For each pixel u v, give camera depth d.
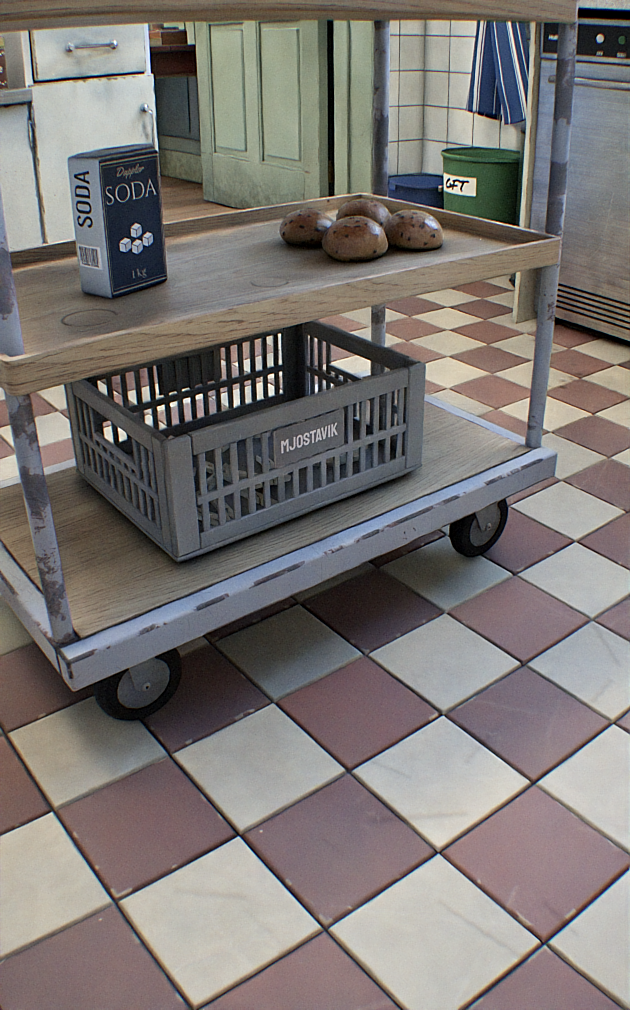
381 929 0.818
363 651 1.212
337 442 1.126
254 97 3.619
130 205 0.965
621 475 1.661
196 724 1.083
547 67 2.131
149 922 0.824
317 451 1.110
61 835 0.921
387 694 1.130
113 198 0.944
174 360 1.267
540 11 0.973
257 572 1.043
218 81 3.825
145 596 0.997
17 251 1.126
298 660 1.193
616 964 0.766
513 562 1.401
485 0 0.916
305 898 0.853
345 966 0.781
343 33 3.062
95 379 1.197
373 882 0.870
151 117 1.995
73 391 1.156
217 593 1.005
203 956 0.791
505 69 2.757
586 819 0.935
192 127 4.641
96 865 0.886
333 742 1.054
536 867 0.879
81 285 1.010
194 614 0.981
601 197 2.137
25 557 1.069
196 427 1.341
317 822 0.943
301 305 0.924
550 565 1.391
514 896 0.847
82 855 0.907
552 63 2.115
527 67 2.727
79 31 1.841
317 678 1.163
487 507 1.364
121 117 1.988
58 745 1.045
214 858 0.899
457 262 1.046
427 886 0.863
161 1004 0.741
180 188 4.619
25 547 1.089
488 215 2.869
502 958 0.782
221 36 3.697
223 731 1.072
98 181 0.923
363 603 1.309
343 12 0.854
